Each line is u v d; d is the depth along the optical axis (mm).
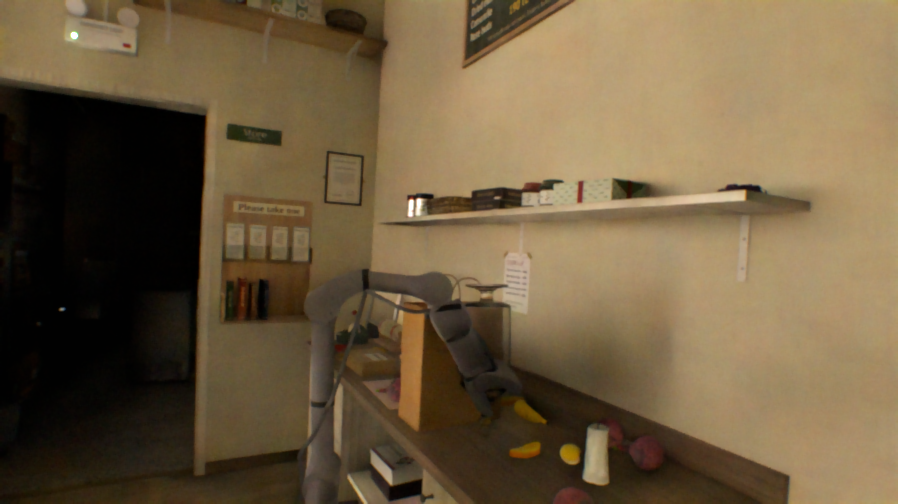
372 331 2782
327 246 2955
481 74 1953
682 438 1078
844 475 818
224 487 2550
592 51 1395
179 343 4331
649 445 1029
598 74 1372
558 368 1487
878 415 780
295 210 2841
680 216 1124
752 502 920
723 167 1032
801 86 897
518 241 1695
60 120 5454
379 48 2852
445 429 1232
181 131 6338
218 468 2707
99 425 3267
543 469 1028
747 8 992
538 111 1615
